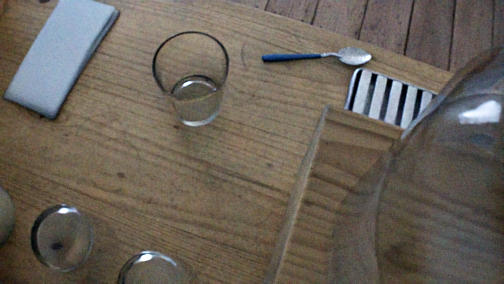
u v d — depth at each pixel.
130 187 0.512
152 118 0.541
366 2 1.706
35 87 0.541
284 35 0.587
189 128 0.539
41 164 0.515
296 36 0.587
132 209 0.504
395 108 0.534
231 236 0.499
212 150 0.531
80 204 0.502
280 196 0.517
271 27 0.590
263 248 0.497
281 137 0.540
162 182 0.516
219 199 0.513
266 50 0.578
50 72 0.549
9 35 0.573
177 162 0.524
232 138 0.537
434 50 1.649
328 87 0.565
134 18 0.587
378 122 0.388
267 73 0.567
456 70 1.626
